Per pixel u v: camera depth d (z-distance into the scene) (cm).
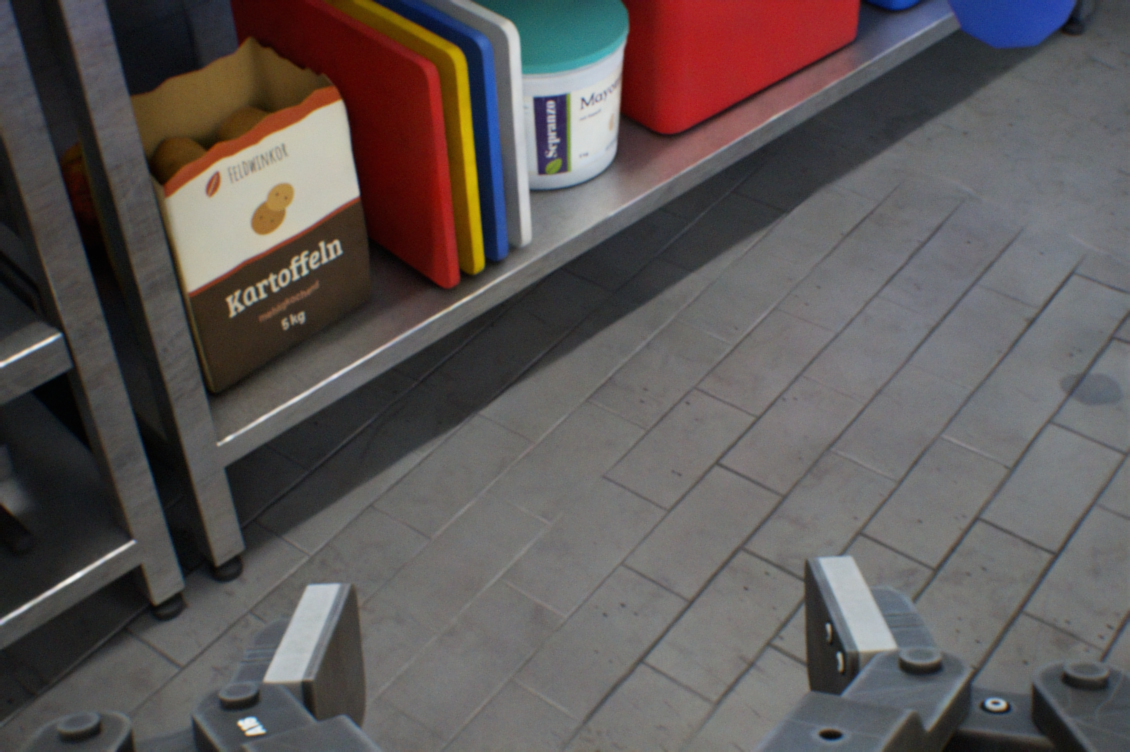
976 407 190.7
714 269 214.4
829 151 235.8
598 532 177.3
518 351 202.6
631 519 178.6
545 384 197.3
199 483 162.5
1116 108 241.8
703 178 201.3
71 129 210.9
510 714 158.3
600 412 192.8
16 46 124.4
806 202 225.8
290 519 180.9
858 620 20.1
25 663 166.1
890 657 18.7
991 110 242.8
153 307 147.0
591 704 158.8
